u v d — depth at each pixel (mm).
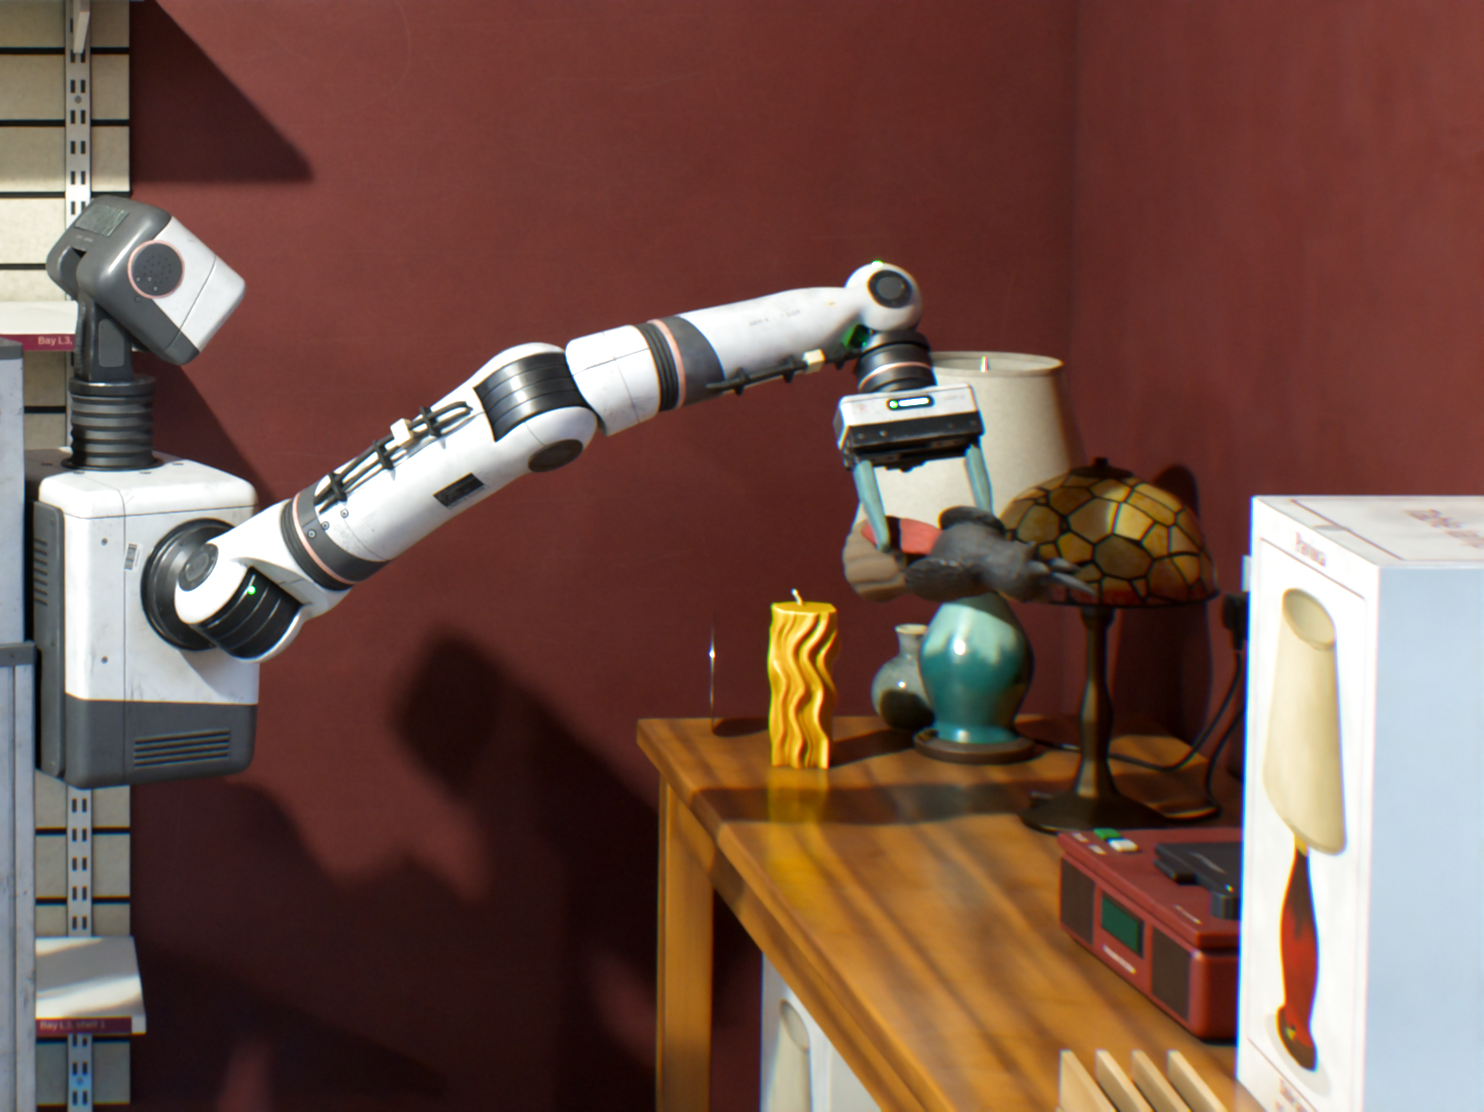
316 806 4186
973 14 4144
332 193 4121
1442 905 2378
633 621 4187
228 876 4187
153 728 3369
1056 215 4171
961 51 4147
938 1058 2712
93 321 3444
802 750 3615
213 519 3374
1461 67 3081
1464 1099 2390
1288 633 2543
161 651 3365
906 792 3519
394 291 4136
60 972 4030
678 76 4131
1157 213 3874
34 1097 3421
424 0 4107
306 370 4138
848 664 4206
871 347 3167
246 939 4196
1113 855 2949
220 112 4105
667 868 3789
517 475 3150
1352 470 3329
